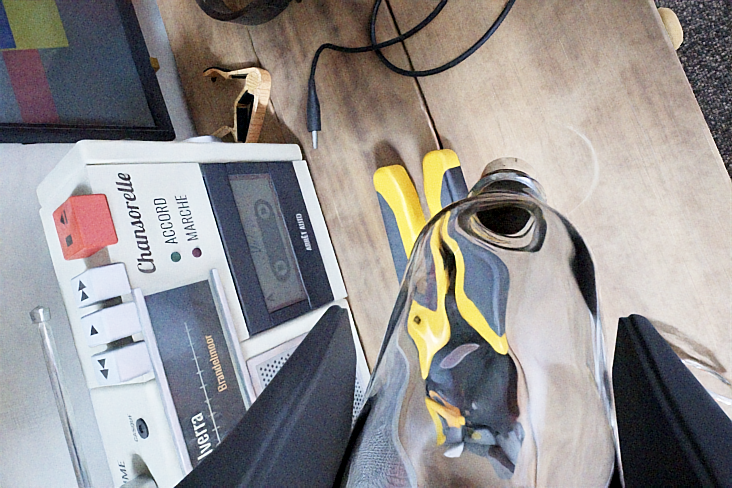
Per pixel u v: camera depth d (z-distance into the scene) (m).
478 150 0.277
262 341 0.277
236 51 0.399
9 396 0.287
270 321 0.284
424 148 0.299
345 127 0.337
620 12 0.223
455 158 0.270
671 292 0.226
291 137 0.372
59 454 0.297
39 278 0.320
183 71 0.451
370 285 0.343
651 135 0.222
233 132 0.398
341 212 0.351
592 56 0.233
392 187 0.282
